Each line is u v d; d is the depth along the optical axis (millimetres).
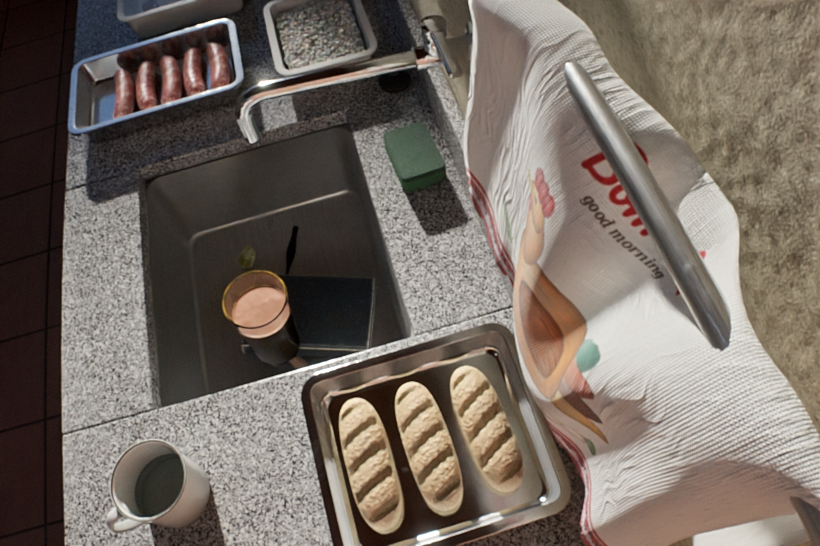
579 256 316
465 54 666
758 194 283
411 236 853
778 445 196
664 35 322
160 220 996
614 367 289
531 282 368
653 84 349
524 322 394
